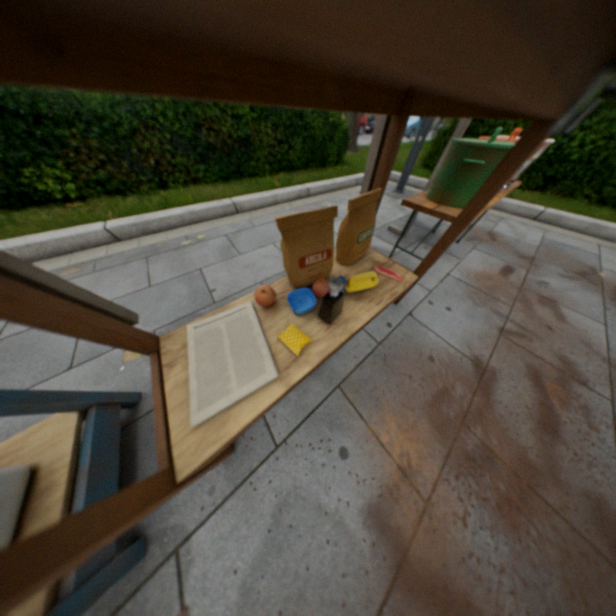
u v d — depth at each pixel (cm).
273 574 33.9
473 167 53.5
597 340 74.3
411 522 38.8
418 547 36.6
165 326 72.0
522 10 6.4
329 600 32.2
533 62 9.7
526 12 6.6
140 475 42.4
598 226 142.2
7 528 27.4
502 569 35.1
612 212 163.5
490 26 6.0
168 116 133.5
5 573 12.4
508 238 139.9
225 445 32.3
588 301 91.2
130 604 31.3
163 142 141.3
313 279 55.9
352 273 64.9
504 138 75.2
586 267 113.9
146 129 132.2
